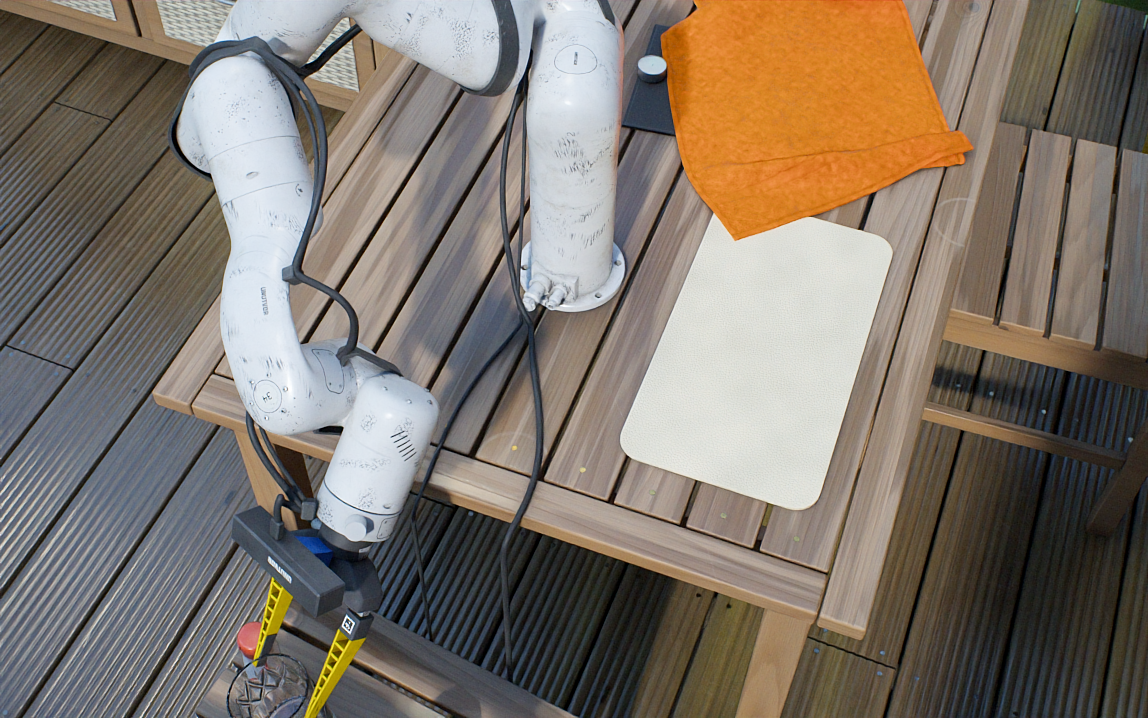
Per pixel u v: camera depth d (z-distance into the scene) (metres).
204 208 2.654
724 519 1.387
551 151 1.374
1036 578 2.178
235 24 1.270
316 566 1.153
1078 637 2.117
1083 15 3.043
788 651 1.505
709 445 1.438
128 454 2.306
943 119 1.749
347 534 1.161
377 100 1.765
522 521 1.395
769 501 1.398
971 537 2.223
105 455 2.304
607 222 1.484
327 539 1.197
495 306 1.556
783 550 1.366
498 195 1.663
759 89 1.774
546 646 2.099
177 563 2.178
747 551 1.365
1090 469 2.307
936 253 1.612
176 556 2.187
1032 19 3.033
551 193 1.429
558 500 1.399
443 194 1.663
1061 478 2.295
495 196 1.662
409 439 1.154
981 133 1.739
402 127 1.734
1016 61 2.948
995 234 2.026
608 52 1.364
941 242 1.623
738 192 1.663
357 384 1.188
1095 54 2.962
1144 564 2.196
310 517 1.185
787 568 1.353
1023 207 2.060
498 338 1.527
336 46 1.328
